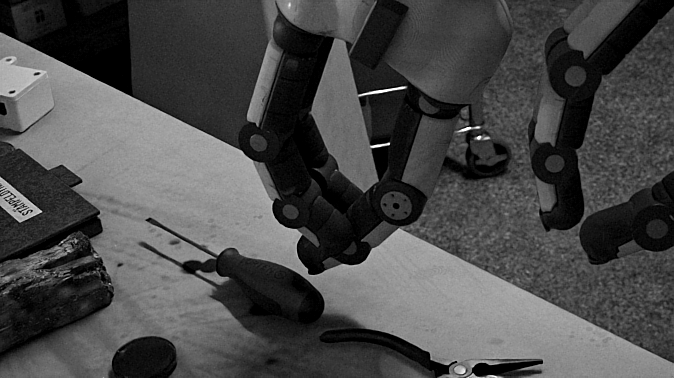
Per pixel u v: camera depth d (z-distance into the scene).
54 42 2.448
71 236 0.671
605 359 0.609
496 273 1.876
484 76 0.552
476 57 0.543
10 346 0.652
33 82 0.857
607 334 0.625
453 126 0.582
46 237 0.716
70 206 0.741
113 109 0.877
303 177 0.607
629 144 2.159
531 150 0.540
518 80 2.394
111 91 0.902
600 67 0.513
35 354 0.650
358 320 0.651
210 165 0.800
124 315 0.672
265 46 1.208
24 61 0.958
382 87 1.965
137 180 0.792
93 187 0.789
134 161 0.813
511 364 0.603
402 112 0.582
